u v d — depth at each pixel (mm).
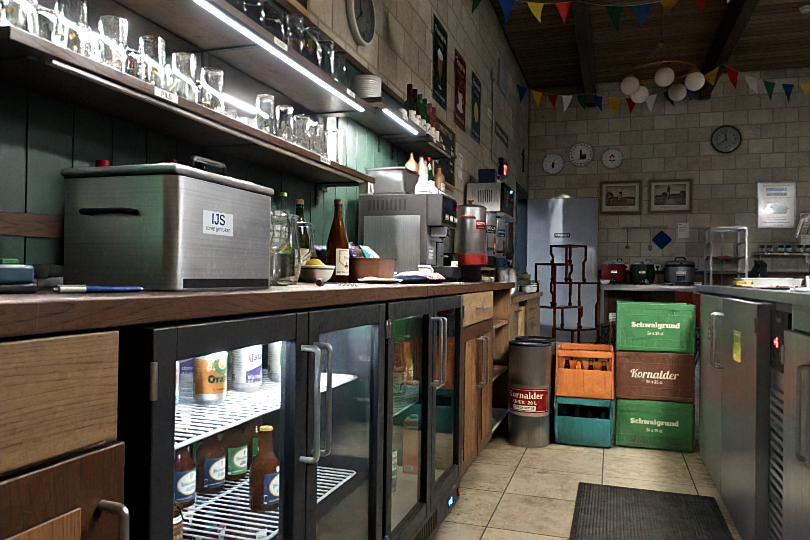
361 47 3265
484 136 6367
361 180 2625
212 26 1791
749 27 7167
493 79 6671
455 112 5173
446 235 2968
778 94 8537
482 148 6272
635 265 8691
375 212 3008
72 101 1478
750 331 2138
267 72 2194
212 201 1116
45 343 708
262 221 1276
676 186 8913
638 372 3501
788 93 7443
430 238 2994
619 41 7649
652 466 3168
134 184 1045
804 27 7146
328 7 2886
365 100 2826
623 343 3531
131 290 977
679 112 8921
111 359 802
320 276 2246
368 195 3021
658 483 2905
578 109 9351
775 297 1905
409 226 2952
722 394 2665
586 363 3888
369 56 3373
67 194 1090
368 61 3360
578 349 3901
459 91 5297
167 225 1027
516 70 8372
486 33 6399
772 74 8563
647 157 9046
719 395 2739
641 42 7671
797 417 1530
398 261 2967
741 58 8171
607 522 2419
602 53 8062
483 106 6298
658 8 6700
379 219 2999
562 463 3196
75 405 749
